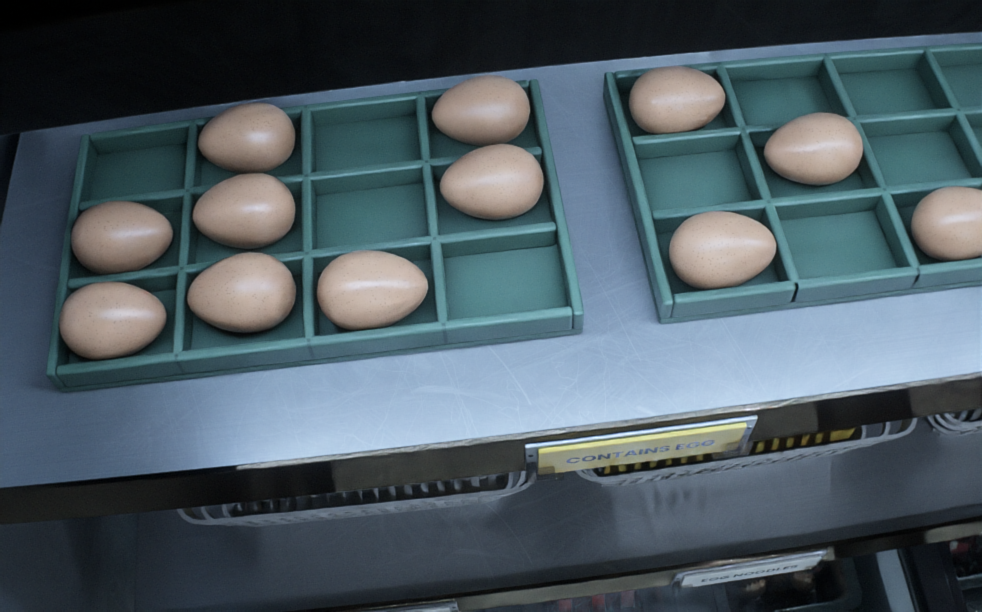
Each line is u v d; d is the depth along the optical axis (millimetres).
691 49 277
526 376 508
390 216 559
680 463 763
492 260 540
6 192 642
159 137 587
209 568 733
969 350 506
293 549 740
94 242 513
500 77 563
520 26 263
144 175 583
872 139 578
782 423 504
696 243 497
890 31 278
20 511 493
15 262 559
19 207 582
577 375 507
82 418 503
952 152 572
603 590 737
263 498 509
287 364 511
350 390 507
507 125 559
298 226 557
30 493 475
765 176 565
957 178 561
